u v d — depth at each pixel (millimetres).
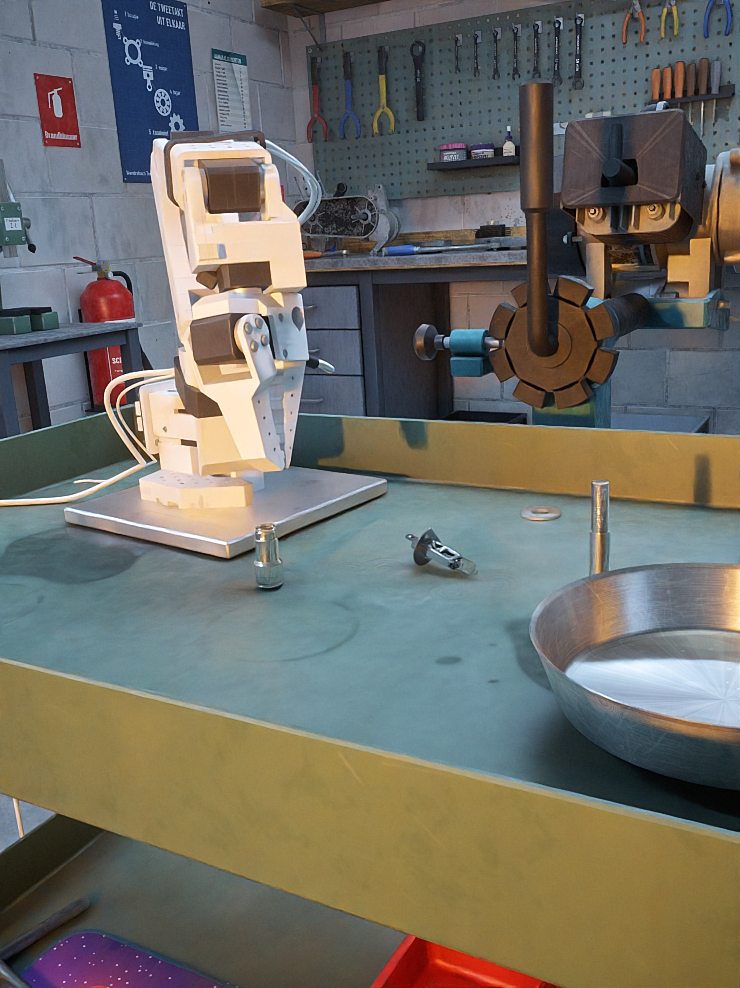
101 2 2925
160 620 502
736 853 224
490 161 3392
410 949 673
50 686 335
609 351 798
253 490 694
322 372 3350
